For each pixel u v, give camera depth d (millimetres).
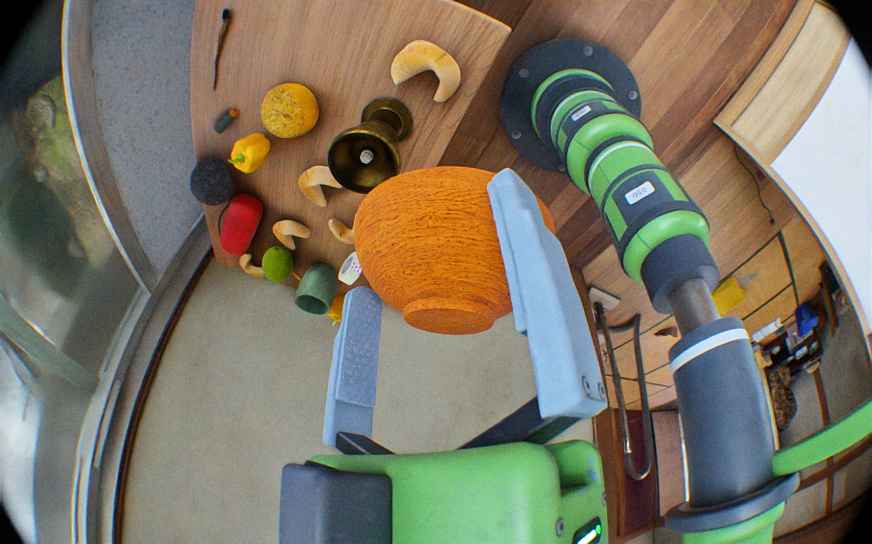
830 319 747
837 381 792
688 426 213
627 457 887
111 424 299
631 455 884
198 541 288
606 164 424
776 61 264
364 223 144
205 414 444
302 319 652
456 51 246
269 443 476
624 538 2177
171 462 353
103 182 231
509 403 747
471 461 54
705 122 602
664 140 705
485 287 135
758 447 128
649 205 326
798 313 1218
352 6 206
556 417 60
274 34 222
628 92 587
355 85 281
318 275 506
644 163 367
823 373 1037
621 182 384
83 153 169
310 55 249
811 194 267
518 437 64
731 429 159
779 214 738
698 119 605
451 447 622
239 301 604
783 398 1351
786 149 328
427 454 68
